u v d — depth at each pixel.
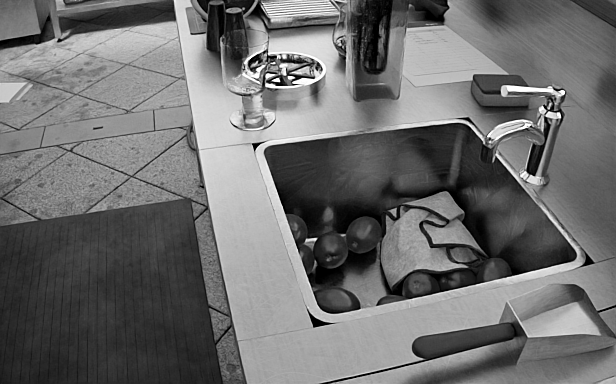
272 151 0.873
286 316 0.604
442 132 0.934
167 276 1.877
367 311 0.611
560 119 0.729
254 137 0.881
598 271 0.655
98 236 2.025
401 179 0.972
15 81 3.062
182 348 1.647
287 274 0.653
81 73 3.115
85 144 2.523
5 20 3.310
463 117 0.942
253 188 0.780
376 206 0.994
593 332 0.579
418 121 0.926
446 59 1.122
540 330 0.584
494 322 0.596
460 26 1.275
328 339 0.580
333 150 0.901
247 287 0.636
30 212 2.136
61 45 3.458
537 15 1.066
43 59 3.292
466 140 0.937
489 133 0.739
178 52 3.314
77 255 1.946
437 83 1.035
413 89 1.015
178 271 1.899
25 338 1.643
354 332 0.588
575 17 0.954
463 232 0.913
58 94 2.917
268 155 0.873
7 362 1.565
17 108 2.805
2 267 1.881
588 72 0.950
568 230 0.716
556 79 1.047
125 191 2.249
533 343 0.530
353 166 0.929
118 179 2.314
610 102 0.906
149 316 1.740
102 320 1.719
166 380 1.553
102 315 1.735
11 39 3.589
